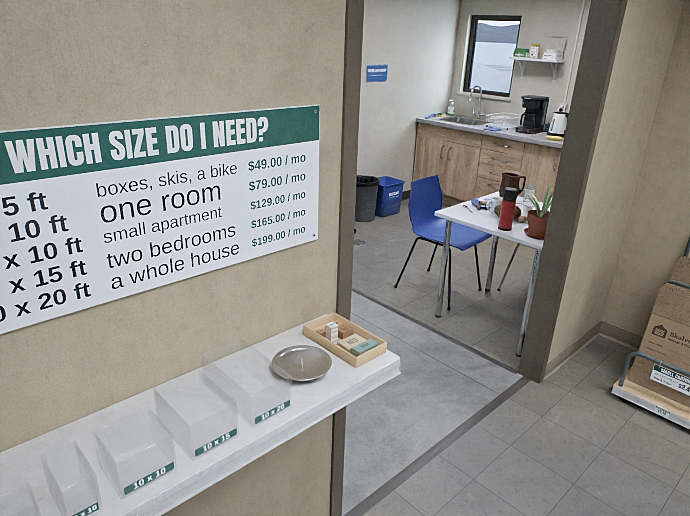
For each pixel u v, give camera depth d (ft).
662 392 8.954
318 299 4.780
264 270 4.226
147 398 3.716
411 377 9.600
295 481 5.400
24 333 3.094
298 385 3.913
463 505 7.039
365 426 8.371
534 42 16.951
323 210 4.474
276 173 3.972
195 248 3.686
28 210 2.880
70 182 2.984
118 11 2.908
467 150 17.563
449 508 6.987
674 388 8.519
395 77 17.366
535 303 9.205
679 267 9.356
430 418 8.600
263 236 4.074
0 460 3.150
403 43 17.133
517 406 8.959
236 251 3.940
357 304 12.069
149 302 3.600
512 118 16.841
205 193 3.606
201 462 3.193
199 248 3.709
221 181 3.663
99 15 2.849
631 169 9.523
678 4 8.615
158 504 2.993
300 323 4.714
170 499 3.044
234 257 3.944
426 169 19.011
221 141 3.567
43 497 2.919
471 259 14.717
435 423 8.495
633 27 7.676
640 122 9.094
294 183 4.124
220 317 4.065
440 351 10.417
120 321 3.494
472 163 17.547
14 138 2.729
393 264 14.207
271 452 4.992
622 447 8.150
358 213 17.103
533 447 8.080
